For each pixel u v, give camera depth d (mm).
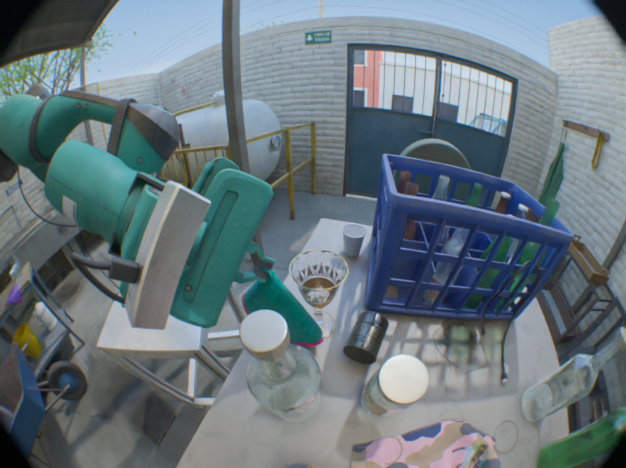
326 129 2452
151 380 493
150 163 205
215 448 190
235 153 1136
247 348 122
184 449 555
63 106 91
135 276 88
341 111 2259
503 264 285
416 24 1303
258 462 183
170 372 925
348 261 566
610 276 462
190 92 2559
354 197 2915
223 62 807
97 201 119
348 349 321
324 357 347
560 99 894
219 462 170
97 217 124
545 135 1340
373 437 219
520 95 1262
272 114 2094
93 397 560
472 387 254
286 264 1789
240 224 232
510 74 1177
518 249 260
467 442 160
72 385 463
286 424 242
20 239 728
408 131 2175
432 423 220
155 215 96
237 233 231
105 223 130
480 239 452
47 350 481
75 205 104
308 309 439
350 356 333
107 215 129
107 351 345
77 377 532
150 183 155
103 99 134
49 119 79
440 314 385
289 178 2108
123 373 811
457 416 217
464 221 261
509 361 271
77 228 1533
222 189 212
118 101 150
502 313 351
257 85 2307
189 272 205
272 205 2723
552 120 1169
